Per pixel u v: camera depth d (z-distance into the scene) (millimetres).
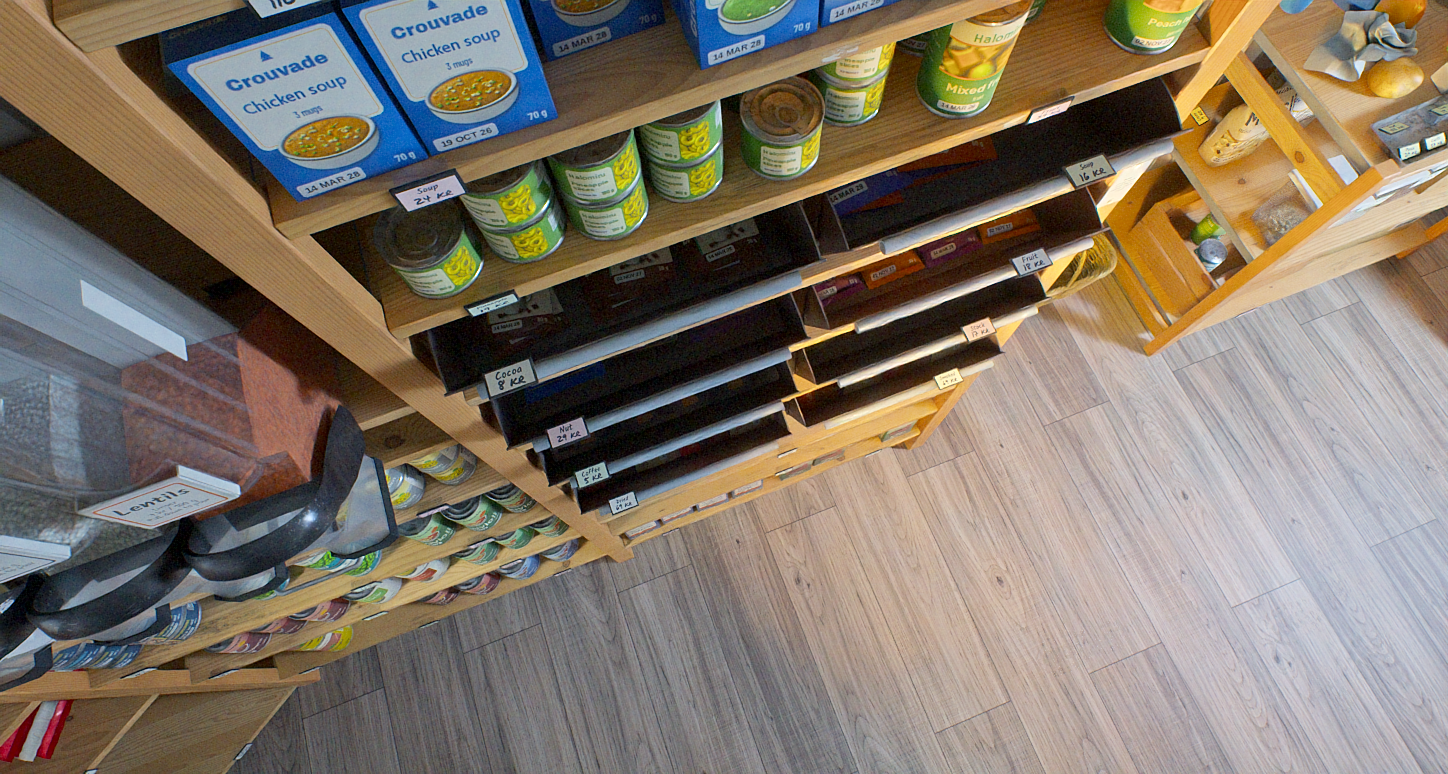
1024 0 591
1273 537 1952
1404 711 1808
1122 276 2131
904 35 530
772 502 2012
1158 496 1995
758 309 993
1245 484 2000
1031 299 1111
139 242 828
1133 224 2148
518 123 488
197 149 412
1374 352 2118
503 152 489
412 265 590
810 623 1906
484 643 1907
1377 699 1818
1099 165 717
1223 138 1718
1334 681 1834
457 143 485
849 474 2033
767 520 1996
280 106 412
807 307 946
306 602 1261
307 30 381
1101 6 723
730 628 1906
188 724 1811
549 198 598
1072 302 2190
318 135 439
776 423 1330
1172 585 1918
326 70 404
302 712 1861
